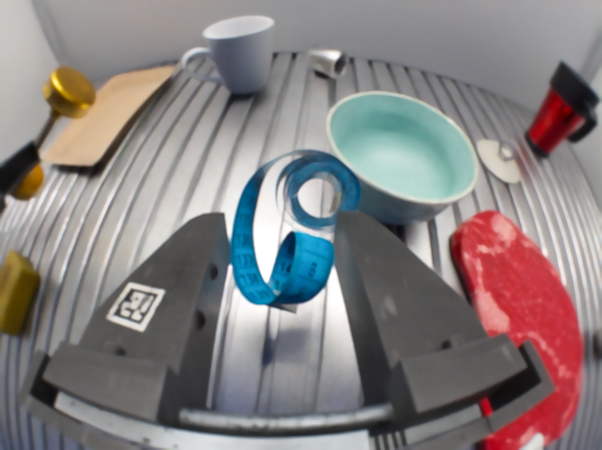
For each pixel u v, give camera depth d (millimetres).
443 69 340
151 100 311
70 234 206
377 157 224
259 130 266
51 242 201
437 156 201
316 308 189
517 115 319
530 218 212
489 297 158
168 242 85
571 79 144
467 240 182
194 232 91
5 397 97
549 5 130
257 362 159
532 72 265
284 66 342
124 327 54
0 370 113
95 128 293
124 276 186
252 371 155
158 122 294
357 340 75
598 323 137
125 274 187
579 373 106
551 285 157
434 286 70
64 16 220
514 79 298
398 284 71
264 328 171
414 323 59
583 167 266
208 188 228
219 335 168
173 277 71
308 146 253
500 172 235
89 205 225
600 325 135
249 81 270
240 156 247
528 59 248
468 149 162
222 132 266
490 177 240
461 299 65
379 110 202
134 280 68
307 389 159
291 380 153
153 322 56
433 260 205
